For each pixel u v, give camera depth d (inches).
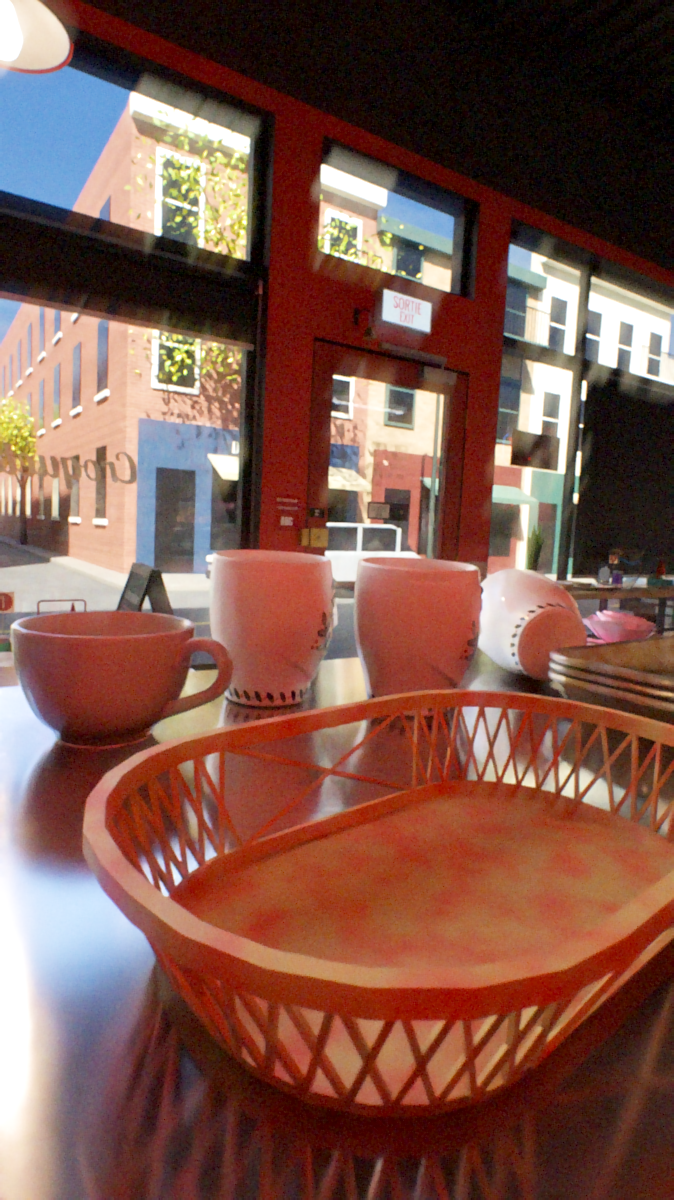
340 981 4.32
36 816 10.27
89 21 94.42
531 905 8.31
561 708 12.06
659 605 188.74
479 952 7.32
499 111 138.38
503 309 144.97
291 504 120.88
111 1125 5.10
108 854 5.81
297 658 16.67
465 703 12.40
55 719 12.86
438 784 11.80
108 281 102.15
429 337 134.48
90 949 7.18
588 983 4.73
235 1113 5.26
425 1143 5.08
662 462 189.47
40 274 96.89
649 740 15.75
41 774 11.94
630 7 125.62
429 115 128.69
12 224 93.09
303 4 111.98
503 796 11.75
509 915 8.07
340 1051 5.84
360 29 118.44
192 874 8.37
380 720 16.36
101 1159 4.82
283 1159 4.89
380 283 126.56
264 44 108.98
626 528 183.08
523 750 14.58
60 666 12.37
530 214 146.45
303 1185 4.70
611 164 159.59
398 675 16.45
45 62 48.45
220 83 105.69
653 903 5.43
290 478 120.30
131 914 5.20
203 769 9.06
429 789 11.65
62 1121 5.11
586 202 156.10
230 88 106.66
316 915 7.88
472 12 128.81
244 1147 4.97
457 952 7.31
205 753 9.13
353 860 9.23
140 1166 4.79
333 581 17.33
